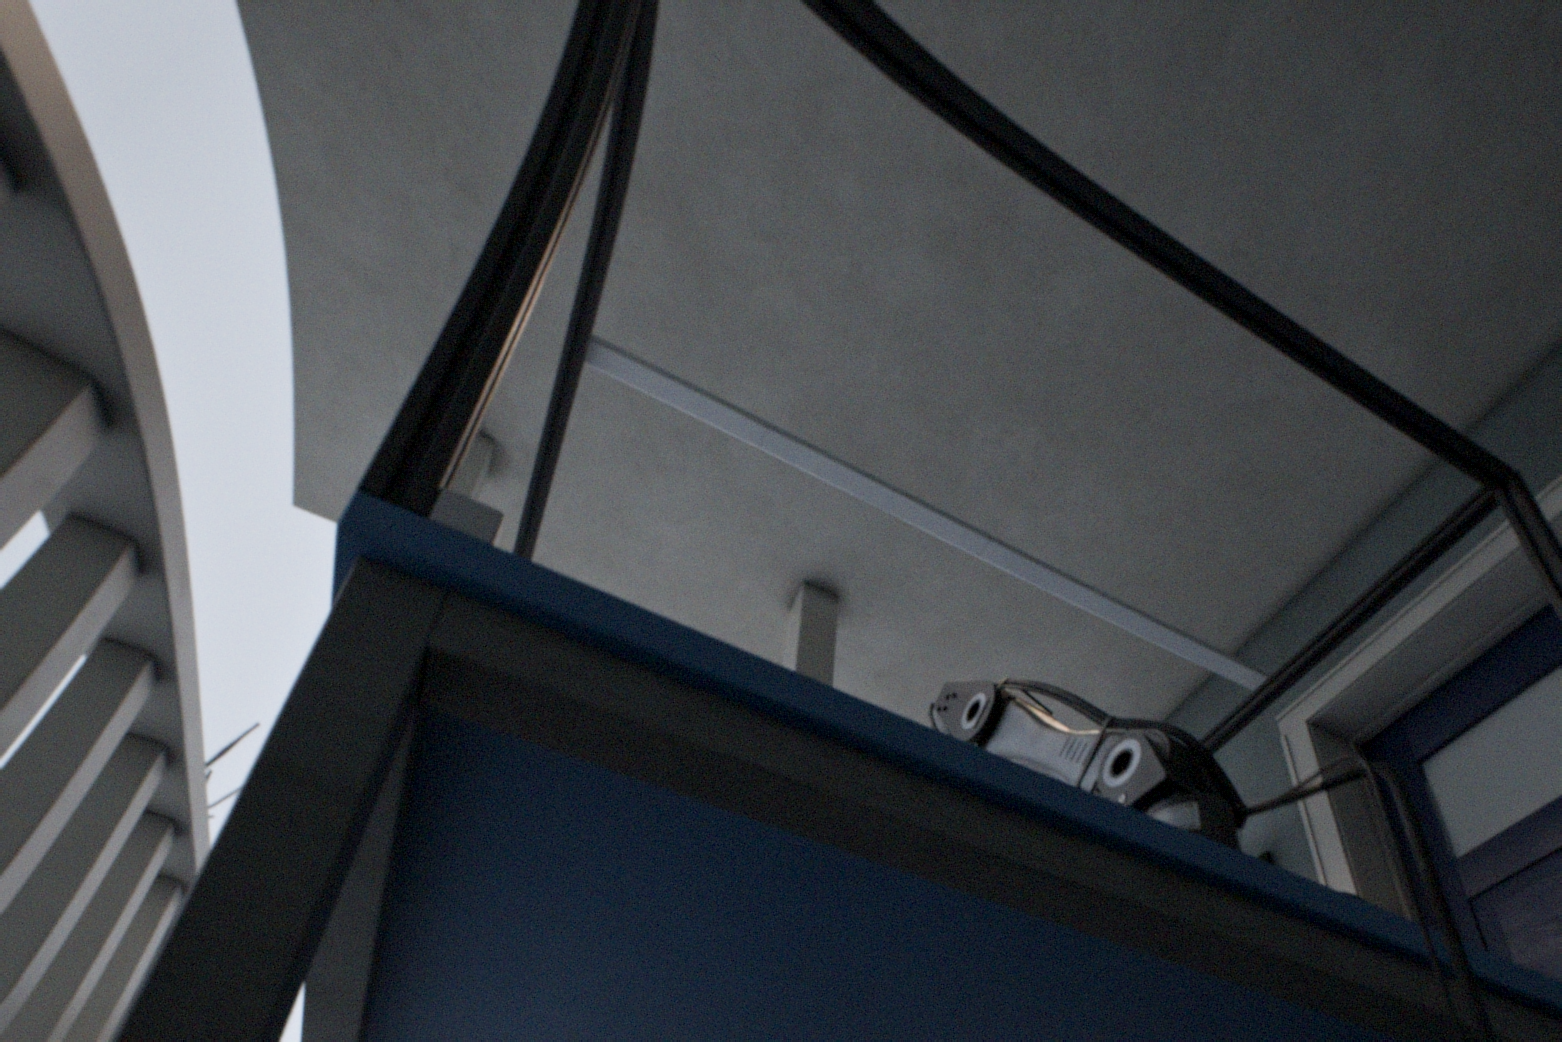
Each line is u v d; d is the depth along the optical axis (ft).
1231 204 5.974
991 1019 2.547
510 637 1.501
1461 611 6.759
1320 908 2.129
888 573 8.119
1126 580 8.125
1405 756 7.376
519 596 1.507
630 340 6.678
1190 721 8.990
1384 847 7.171
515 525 7.858
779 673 1.695
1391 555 7.354
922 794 1.767
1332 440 7.121
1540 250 6.238
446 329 1.723
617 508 7.711
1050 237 6.117
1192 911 1.970
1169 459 7.271
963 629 8.557
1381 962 2.198
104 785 2.665
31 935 2.423
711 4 5.386
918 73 3.650
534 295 1.998
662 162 5.868
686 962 2.355
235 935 1.111
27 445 1.852
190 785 2.954
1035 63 5.501
